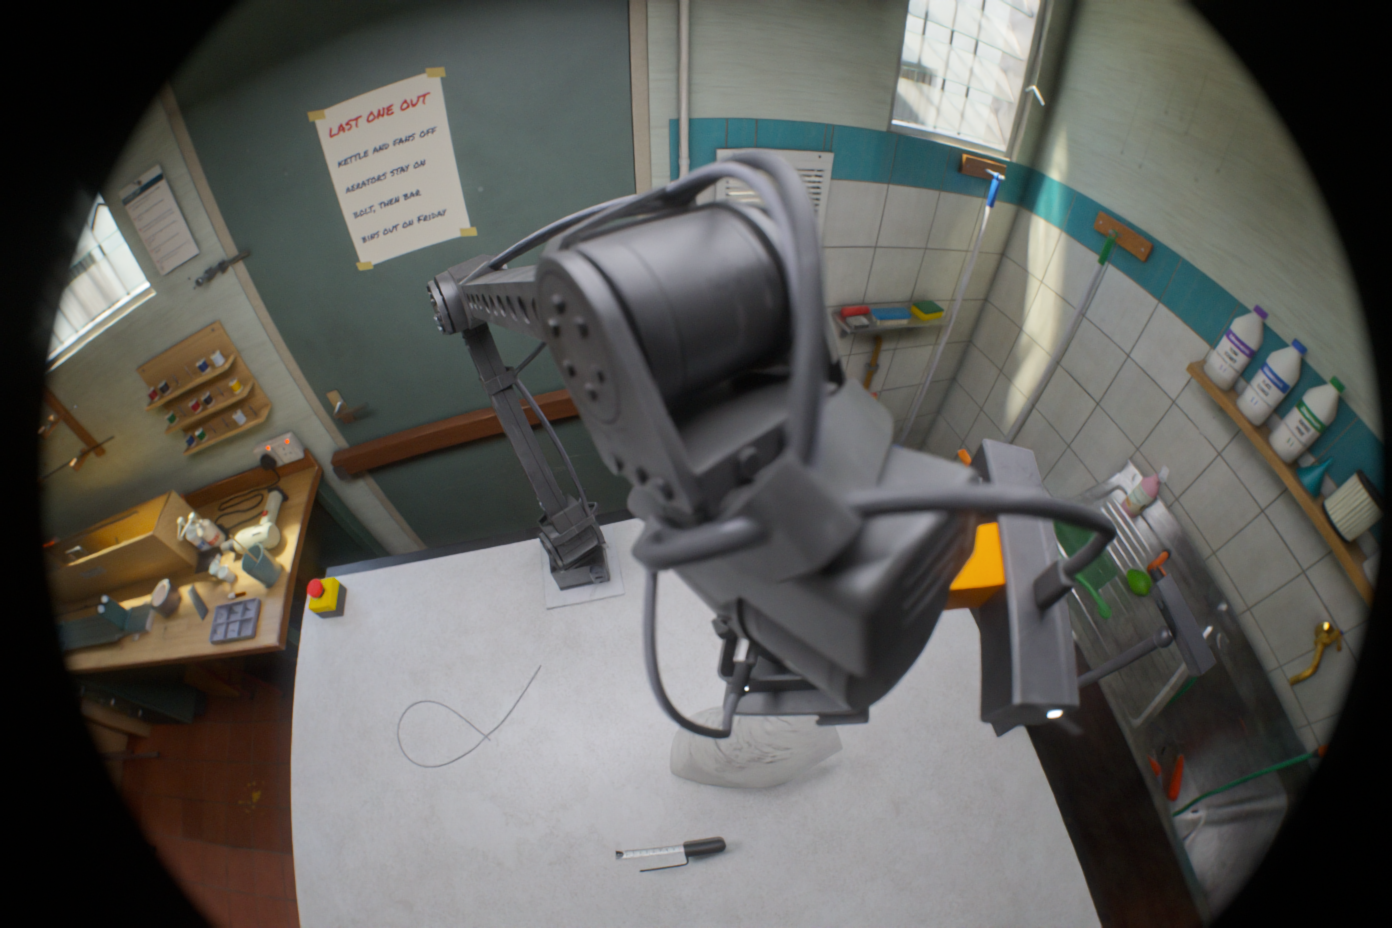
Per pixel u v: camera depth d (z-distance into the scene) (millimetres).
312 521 1163
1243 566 618
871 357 1495
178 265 471
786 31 635
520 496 1481
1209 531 727
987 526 160
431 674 661
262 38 286
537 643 720
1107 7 461
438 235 774
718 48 645
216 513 891
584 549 670
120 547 568
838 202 1009
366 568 784
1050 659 117
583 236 122
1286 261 376
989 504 78
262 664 1323
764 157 92
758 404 138
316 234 633
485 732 609
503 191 762
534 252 896
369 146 562
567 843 508
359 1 336
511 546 842
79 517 606
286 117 425
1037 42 670
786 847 517
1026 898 402
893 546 88
